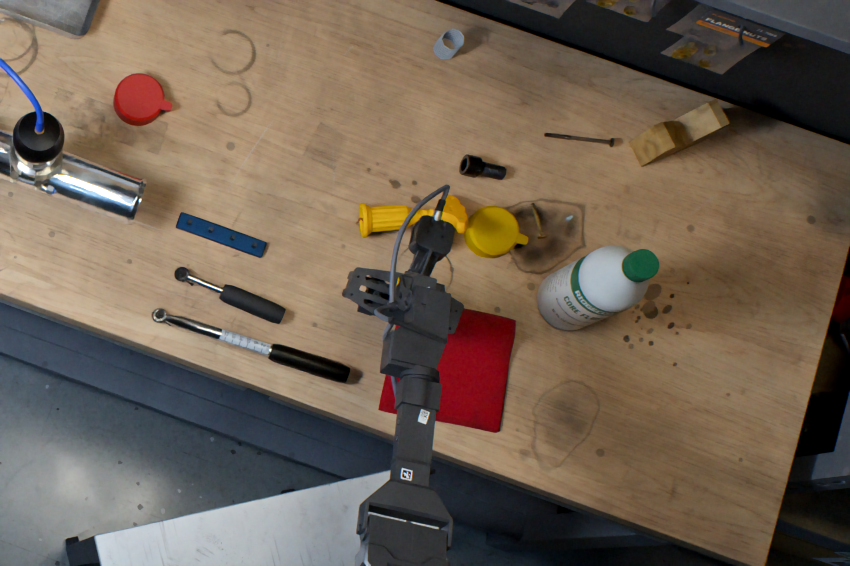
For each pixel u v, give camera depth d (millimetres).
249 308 1917
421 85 2000
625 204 1975
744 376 1935
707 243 1967
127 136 1979
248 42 2007
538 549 2595
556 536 2427
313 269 1950
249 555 1949
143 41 2004
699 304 1951
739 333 1945
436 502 1583
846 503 2248
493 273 1954
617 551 2786
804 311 1952
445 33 1981
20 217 1956
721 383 1932
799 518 2243
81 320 1932
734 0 1475
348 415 1915
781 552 2672
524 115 1995
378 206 1968
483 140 1987
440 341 1655
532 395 1925
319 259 1953
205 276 1946
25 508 2780
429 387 1639
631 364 1935
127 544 1949
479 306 1945
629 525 1924
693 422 1922
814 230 1973
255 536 1954
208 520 1957
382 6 2020
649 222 1971
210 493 2792
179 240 1954
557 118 1995
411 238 1783
